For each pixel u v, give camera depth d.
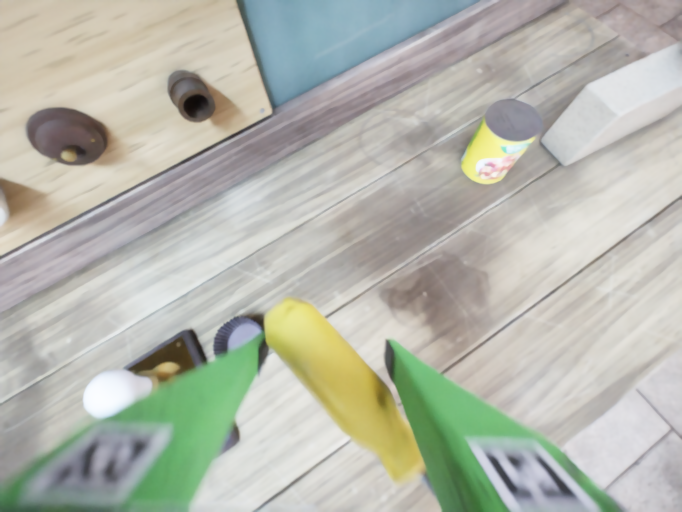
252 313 0.440
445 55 0.552
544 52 0.585
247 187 0.514
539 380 0.390
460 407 0.087
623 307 0.415
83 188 0.367
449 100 0.556
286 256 0.467
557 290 0.429
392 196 0.494
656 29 1.755
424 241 0.464
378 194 0.497
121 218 0.440
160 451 0.064
